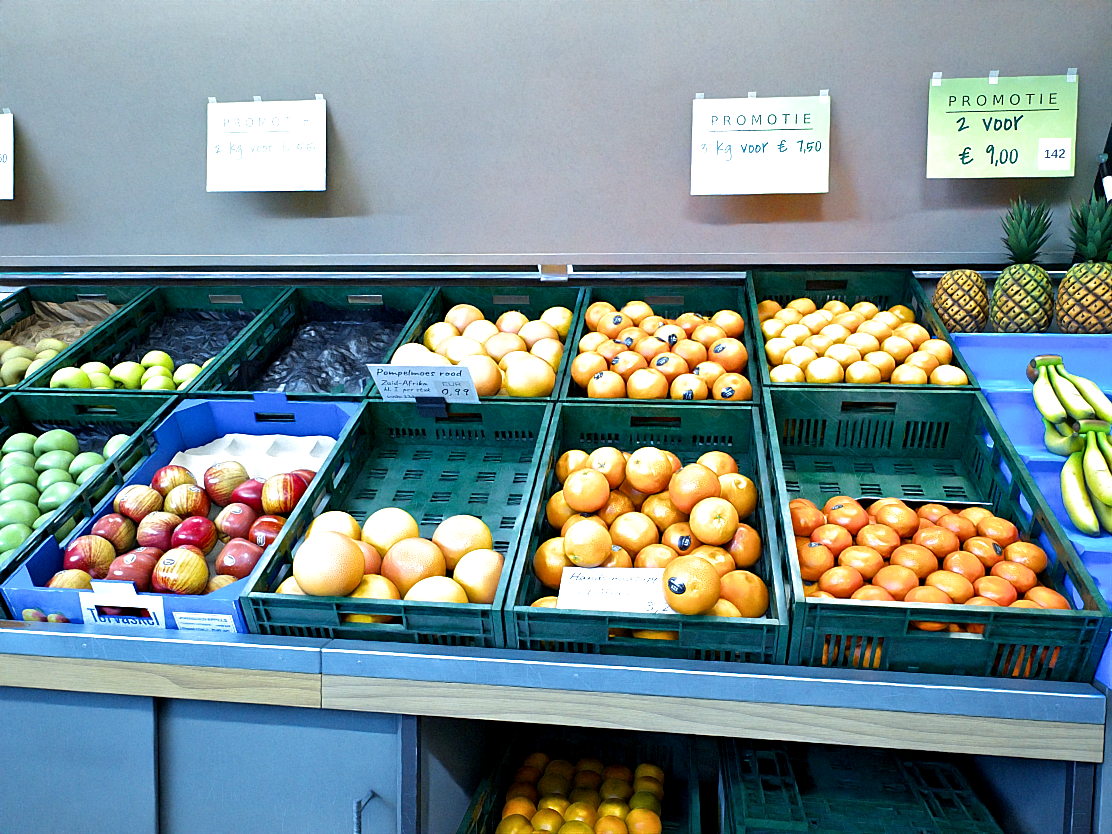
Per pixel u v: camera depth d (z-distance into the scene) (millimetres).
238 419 1873
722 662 1237
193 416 1852
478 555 1381
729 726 1201
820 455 1727
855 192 2027
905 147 1958
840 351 1725
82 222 2327
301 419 1852
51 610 1377
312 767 1396
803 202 2055
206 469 1805
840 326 1839
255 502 1566
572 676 1224
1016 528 1410
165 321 2453
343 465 1701
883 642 1199
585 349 1947
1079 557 1217
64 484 1639
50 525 1503
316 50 2004
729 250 2143
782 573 1318
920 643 1190
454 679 1248
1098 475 1307
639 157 2045
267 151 2085
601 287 2258
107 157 2215
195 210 2266
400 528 1462
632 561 1452
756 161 1941
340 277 2368
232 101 2094
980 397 1603
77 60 2087
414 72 2003
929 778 1507
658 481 1486
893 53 1856
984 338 1787
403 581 1368
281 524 1506
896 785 1488
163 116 2137
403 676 1259
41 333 2443
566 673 1225
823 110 1918
